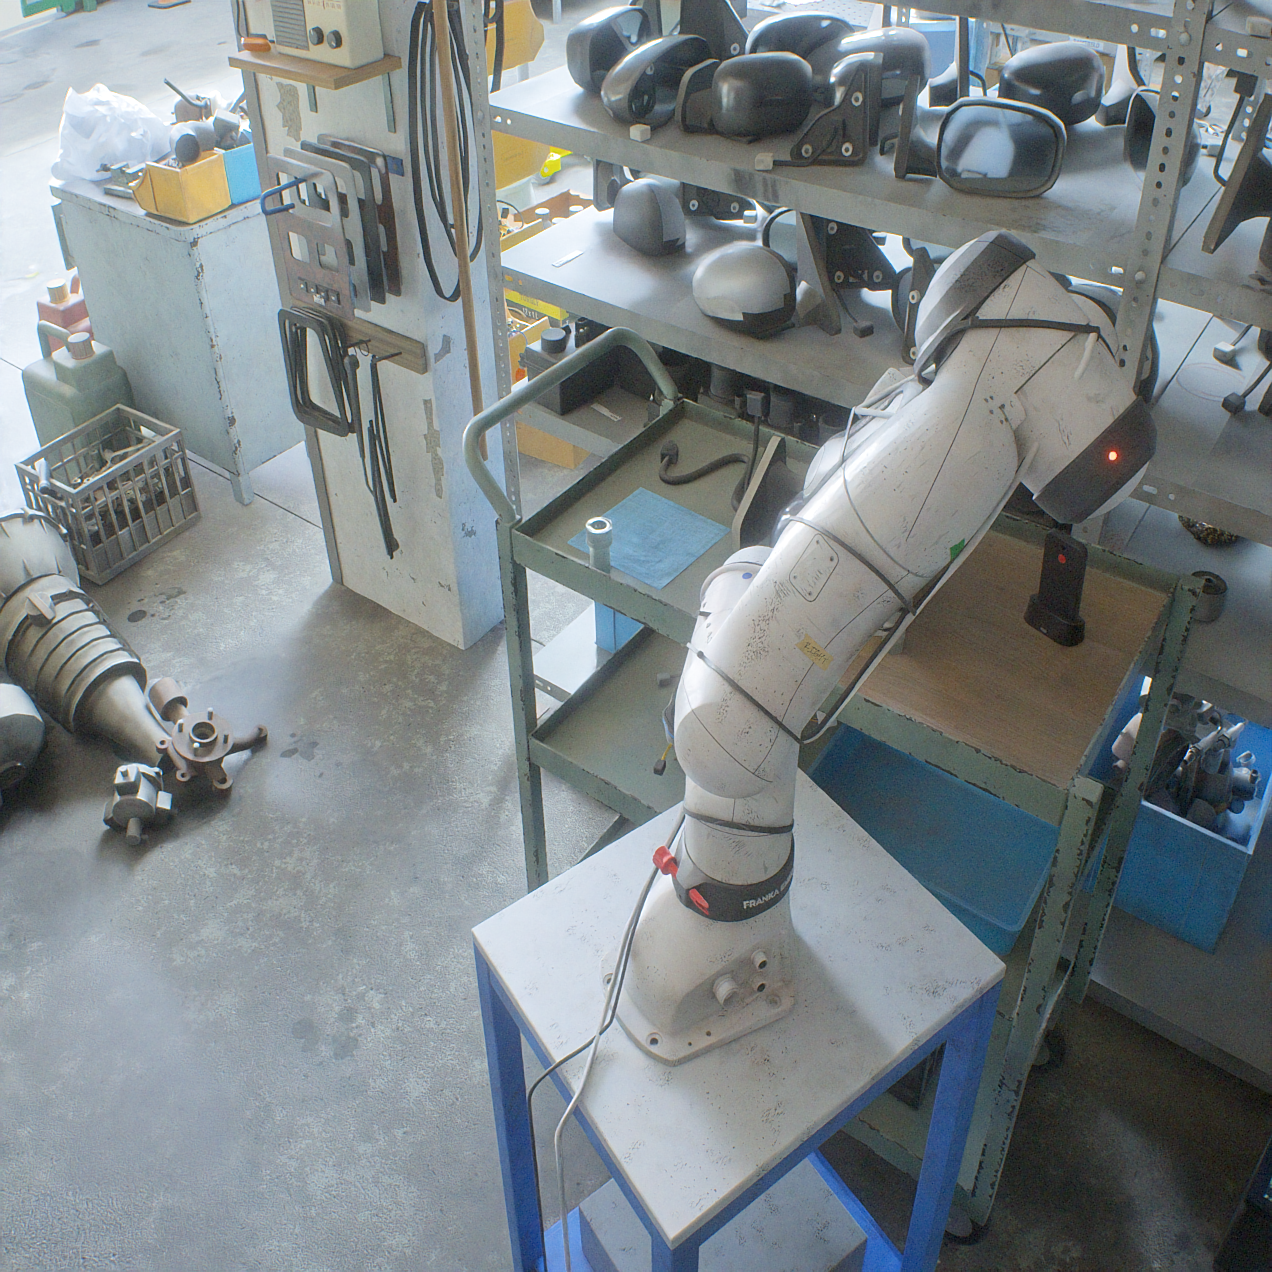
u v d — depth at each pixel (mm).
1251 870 2230
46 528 2813
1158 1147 1948
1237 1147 1940
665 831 1372
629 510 1761
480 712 2777
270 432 3432
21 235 5207
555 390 2251
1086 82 1842
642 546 1688
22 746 2515
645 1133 1093
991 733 1385
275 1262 1822
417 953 2260
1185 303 1475
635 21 2088
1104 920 1863
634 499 1784
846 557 910
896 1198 1893
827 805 1402
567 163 5813
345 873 2412
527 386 1767
